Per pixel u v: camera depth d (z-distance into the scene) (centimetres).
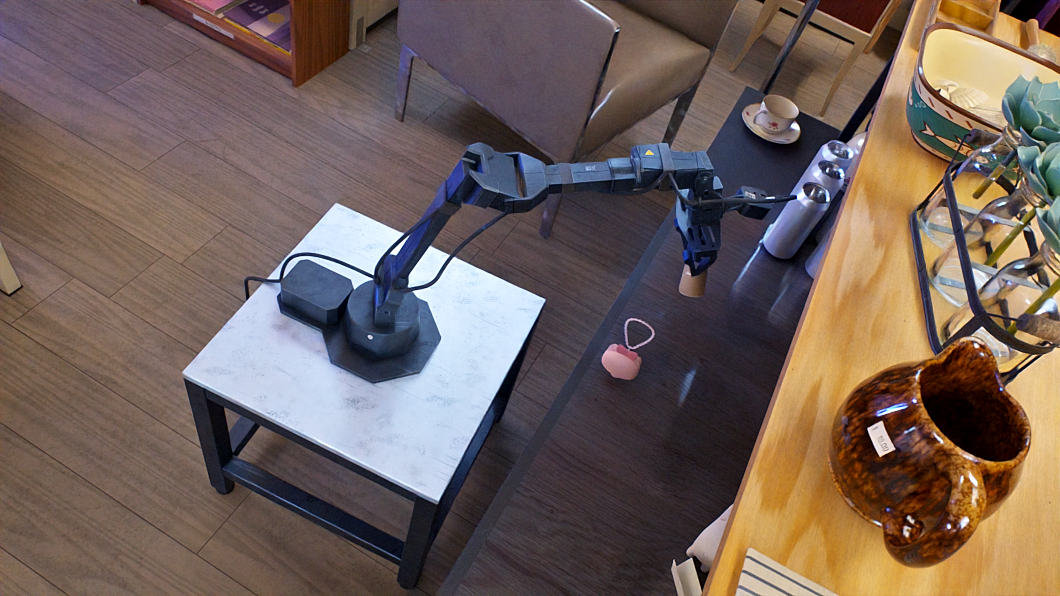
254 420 128.0
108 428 164.7
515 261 219.3
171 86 235.7
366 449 123.9
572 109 192.4
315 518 148.8
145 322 182.6
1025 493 77.8
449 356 138.5
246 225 207.4
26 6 245.2
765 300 141.5
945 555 58.4
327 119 240.8
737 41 324.4
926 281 93.4
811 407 79.1
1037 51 134.3
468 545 101.5
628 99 208.0
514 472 109.5
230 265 198.1
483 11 195.1
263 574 152.6
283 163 224.9
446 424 129.7
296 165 225.5
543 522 105.4
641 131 270.6
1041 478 79.5
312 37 240.8
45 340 174.4
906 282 94.6
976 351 69.9
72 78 229.1
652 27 222.4
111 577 146.6
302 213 214.2
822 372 82.5
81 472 157.7
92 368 172.5
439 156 240.7
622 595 101.2
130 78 234.2
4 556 145.1
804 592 64.9
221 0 250.8
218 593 148.7
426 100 256.9
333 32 250.0
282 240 206.7
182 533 154.3
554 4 179.6
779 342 135.6
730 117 177.1
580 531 105.7
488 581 98.8
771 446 75.0
